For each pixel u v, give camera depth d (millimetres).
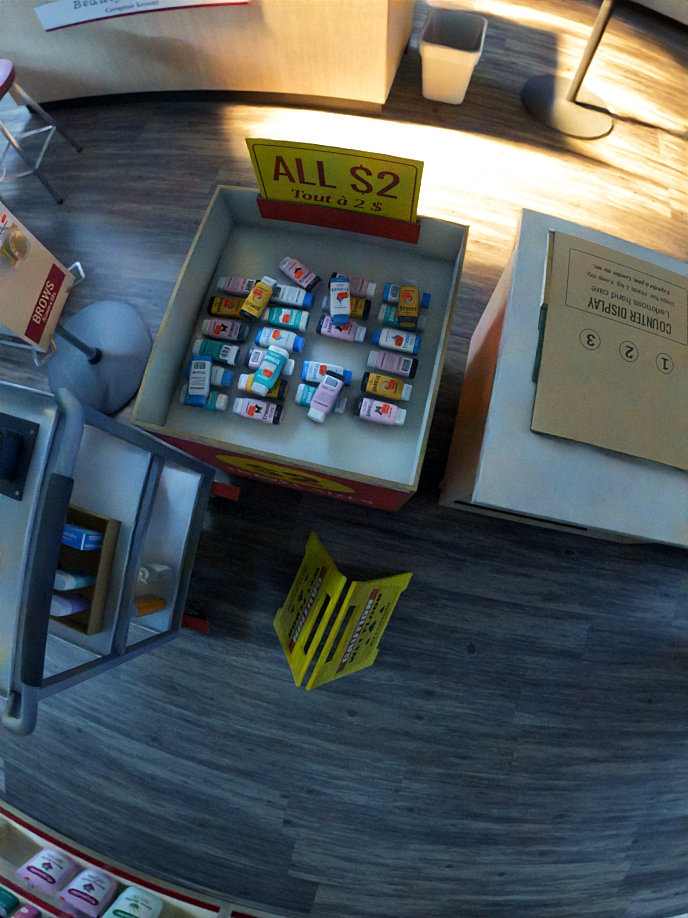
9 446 620
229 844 1337
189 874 1303
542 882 1309
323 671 923
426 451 1565
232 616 1477
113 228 1694
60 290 1150
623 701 1434
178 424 1022
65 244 1686
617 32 1962
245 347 1049
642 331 819
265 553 1510
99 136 1783
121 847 1311
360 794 1384
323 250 1088
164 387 978
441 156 1749
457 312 1640
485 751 1411
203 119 1785
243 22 1326
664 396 800
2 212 834
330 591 953
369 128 1771
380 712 1434
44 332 1132
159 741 1400
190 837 1336
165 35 1381
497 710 1435
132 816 1341
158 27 1335
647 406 797
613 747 1406
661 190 1755
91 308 1614
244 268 1080
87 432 1032
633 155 1783
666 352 814
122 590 968
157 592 1311
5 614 615
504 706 1437
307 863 1330
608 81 1869
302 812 1368
